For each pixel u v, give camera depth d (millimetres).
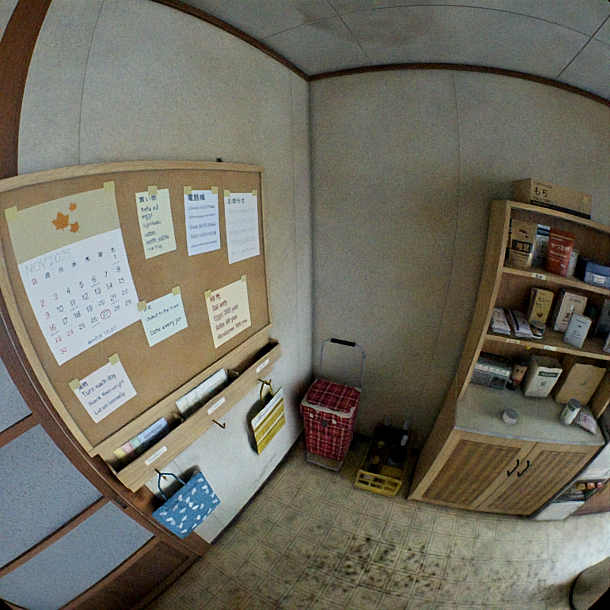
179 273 668
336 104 1034
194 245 696
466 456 856
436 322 1178
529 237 691
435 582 602
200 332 773
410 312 1234
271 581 739
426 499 1068
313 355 1658
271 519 1129
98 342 471
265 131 872
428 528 952
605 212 529
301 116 1063
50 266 349
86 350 443
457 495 945
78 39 206
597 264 504
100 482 461
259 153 875
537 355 910
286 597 647
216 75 593
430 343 1228
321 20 534
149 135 490
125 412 541
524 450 694
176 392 696
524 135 660
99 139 381
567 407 646
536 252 746
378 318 1338
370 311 1349
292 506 1220
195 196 660
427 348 1245
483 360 1018
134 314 556
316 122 1120
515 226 725
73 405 405
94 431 450
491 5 241
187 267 690
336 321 1479
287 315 1280
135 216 513
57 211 339
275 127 918
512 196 798
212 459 900
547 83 466
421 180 993
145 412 595
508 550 599
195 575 710
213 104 628
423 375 1305
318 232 1344
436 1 324
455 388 1078
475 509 912
